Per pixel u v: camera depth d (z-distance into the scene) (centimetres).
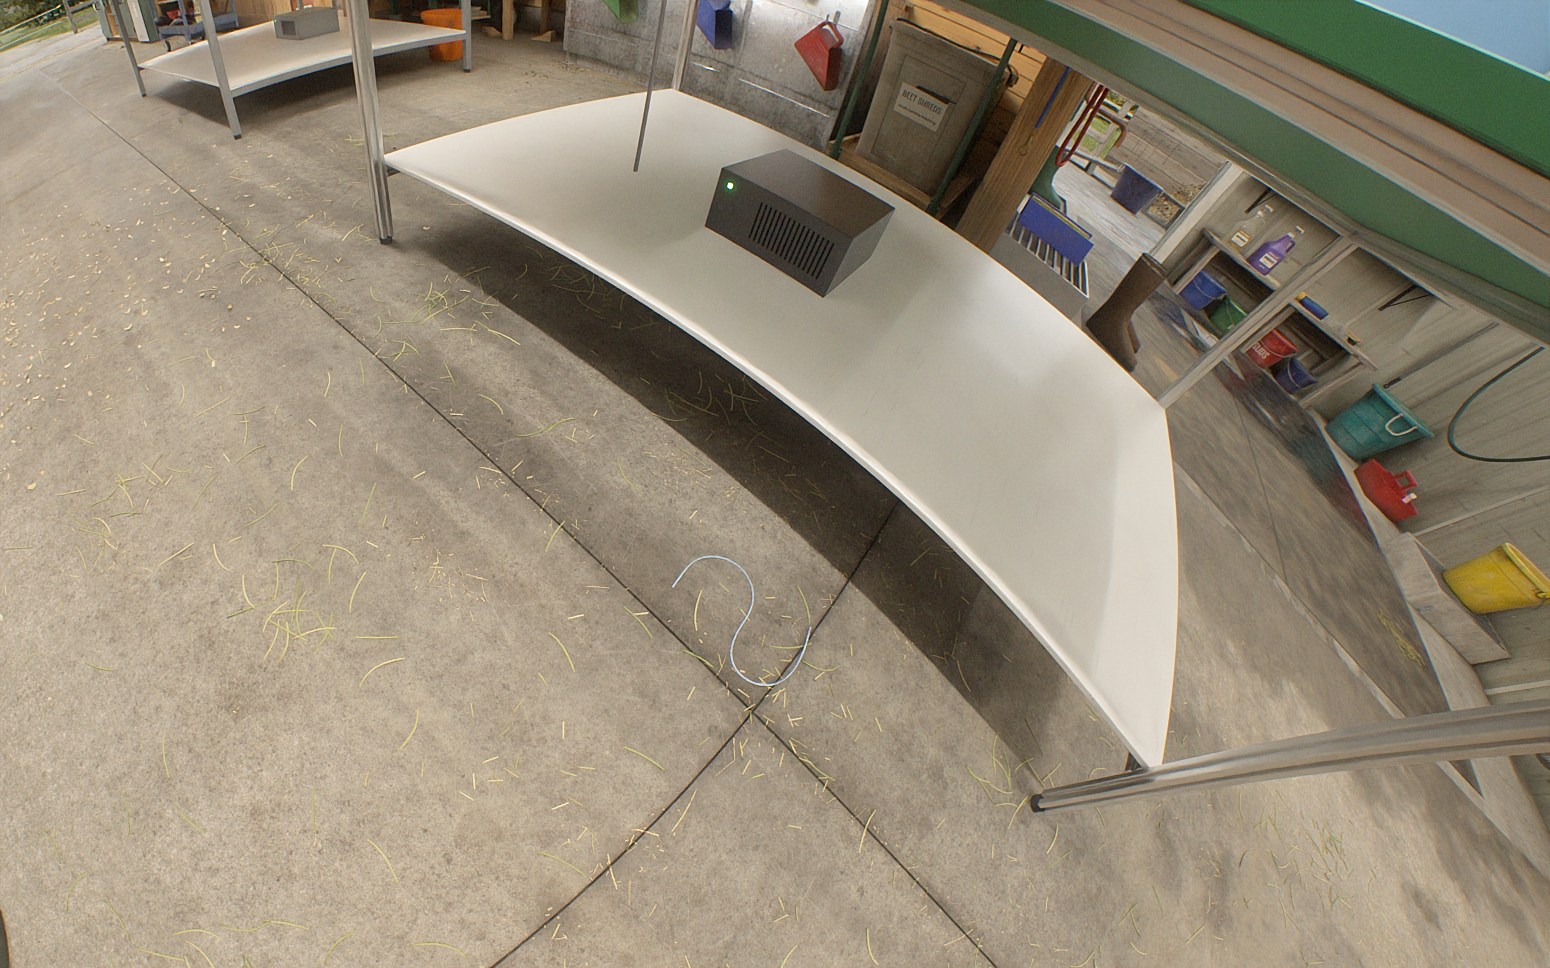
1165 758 51.5
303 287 118.2
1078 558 52.9
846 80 141.9
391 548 82.2
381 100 196.1
